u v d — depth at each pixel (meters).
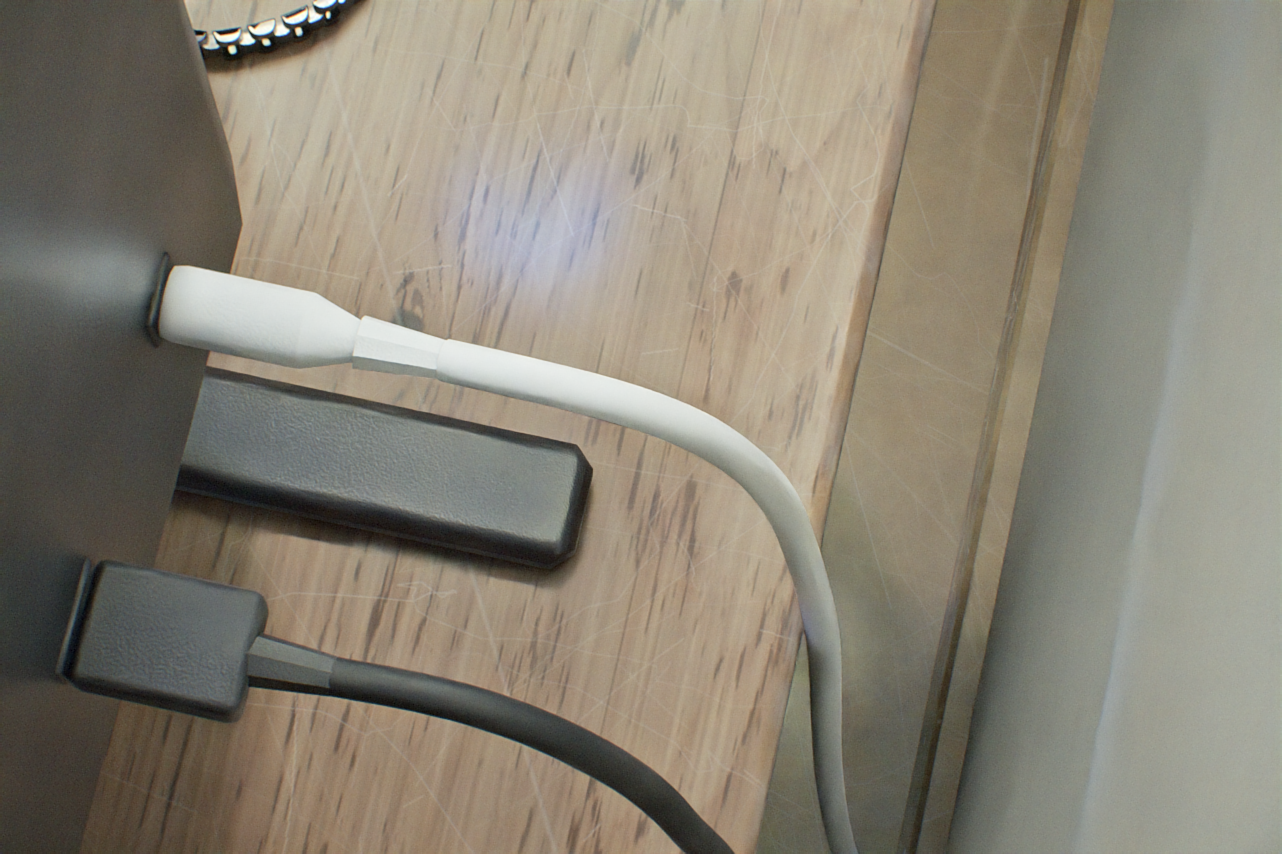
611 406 0.541
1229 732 0.508
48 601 0.510
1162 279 0.771
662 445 0.700
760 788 0.684
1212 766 0.519
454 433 0.687
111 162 0.489
